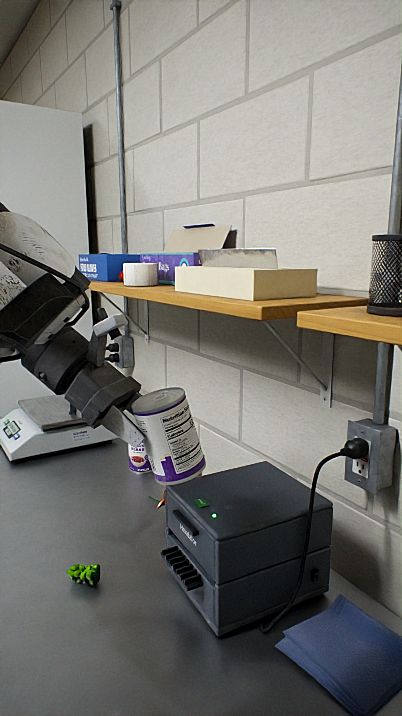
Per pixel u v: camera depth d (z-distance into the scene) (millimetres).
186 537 841
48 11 2137
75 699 675
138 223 1620
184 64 1279
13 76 2775
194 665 729
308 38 916
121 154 1639
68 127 1781
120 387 682
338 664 715
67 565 961
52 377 669
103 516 1139
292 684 697
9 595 879
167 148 1403
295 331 1032
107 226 1853
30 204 1760
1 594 881
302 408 1041
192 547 823
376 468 828
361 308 690
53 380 670
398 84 770
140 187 1576
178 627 802
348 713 654
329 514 839
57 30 2073
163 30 1349
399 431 840
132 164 1608
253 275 800
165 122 1395
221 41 1137
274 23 986
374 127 815
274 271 820
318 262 954
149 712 655
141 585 903
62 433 1473
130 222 1672
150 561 972
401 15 756
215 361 1315
